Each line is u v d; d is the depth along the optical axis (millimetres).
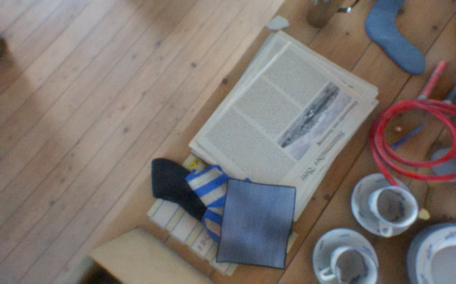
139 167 1306
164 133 1339
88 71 1411
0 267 1227
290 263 505
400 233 493
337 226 517
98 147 1329
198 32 1448
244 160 516
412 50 577
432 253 472
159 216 523
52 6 1489
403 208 488
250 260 505
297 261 505
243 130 528
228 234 502
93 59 1424
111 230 521
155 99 1375
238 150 520
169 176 524
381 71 579
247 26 1451
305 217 521
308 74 550
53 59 1427
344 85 544
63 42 1446
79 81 1400
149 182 539
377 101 553
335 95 540
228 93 574
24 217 1267
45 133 1347
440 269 475
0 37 1433
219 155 519
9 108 1375
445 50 586
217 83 1388
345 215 521
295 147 520
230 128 529
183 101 1371
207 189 510
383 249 508
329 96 540
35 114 1367
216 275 502
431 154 542
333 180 534
